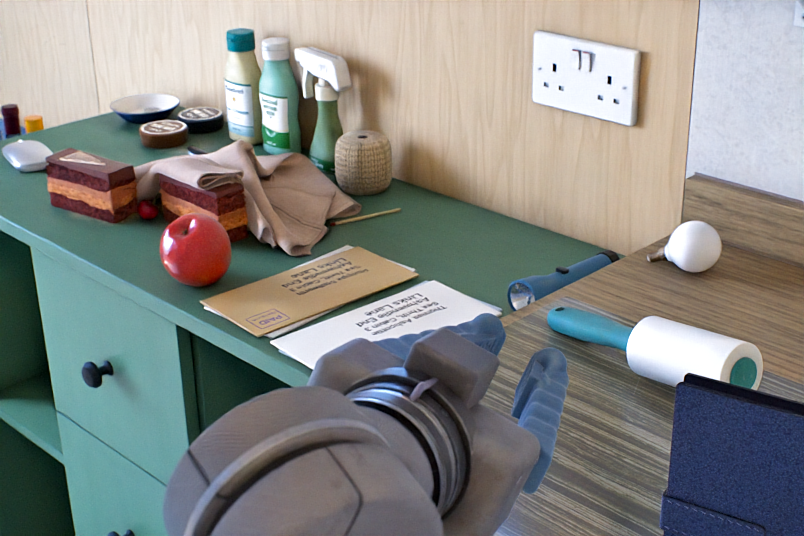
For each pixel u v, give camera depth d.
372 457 0.418
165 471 1.497
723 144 1.301
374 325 1.276
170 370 1.410
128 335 1.458
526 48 1.455
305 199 1.558
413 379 0.510
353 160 1.605
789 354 1.089
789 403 0.673
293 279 1.383
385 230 1.521
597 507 0.883
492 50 1.495
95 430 1.606
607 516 0.873
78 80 2.240
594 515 0.874
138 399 1.490
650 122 1.360
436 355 0.517
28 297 1.955
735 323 1.146
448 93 1.571
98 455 1.623
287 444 0.415
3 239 1.894
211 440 0.423
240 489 0.412
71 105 2.287
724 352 0.957
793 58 1.213
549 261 1.427
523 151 1.509
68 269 1.518
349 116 1.725
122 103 1.970
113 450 1.587
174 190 1.518
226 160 1.572
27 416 1.889
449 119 1.584
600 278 1.241
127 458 1.568
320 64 1.656
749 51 1.245
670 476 0.719
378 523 0.409
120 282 1.406
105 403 1.560
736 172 1.300
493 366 0.533
